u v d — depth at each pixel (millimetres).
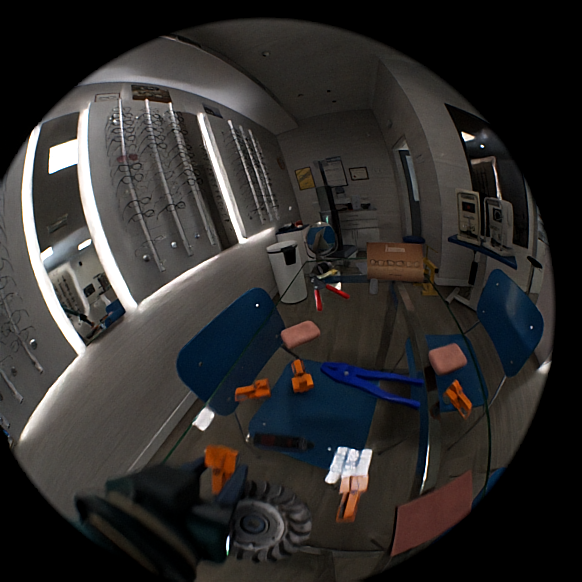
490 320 243
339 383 283
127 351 767
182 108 707
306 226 2342
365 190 2508
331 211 2116
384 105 751
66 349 396
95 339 597
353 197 2482
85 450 337
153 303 934
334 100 1239
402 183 1825
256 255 1955
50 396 275
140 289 780
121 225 629
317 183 2868
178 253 988
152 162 674
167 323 1025
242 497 136
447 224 976
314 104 1463
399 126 845
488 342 516
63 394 357
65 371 404
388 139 1429
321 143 2255
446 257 1171
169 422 933
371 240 2704
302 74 641
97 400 540
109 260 660
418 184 1251
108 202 524
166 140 689
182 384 1099
